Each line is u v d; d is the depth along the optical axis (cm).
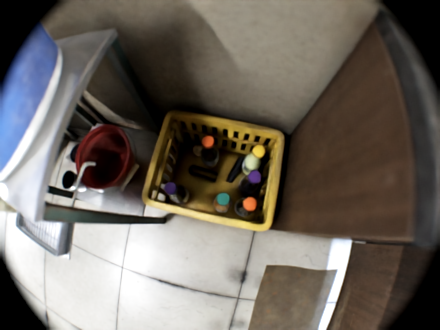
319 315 83.9
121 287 88.4
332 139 30.9
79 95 25.4
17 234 91.5
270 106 48.6
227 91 46.6
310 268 91.4
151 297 87.8
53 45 21.1
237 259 93.3
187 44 33.4
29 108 18.4
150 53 37.0
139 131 74.5
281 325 83.5
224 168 76.5
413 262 39.1
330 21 21.0
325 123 34.6
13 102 15.0
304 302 86.5
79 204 98.6
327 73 31.9
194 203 73.5
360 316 53.4
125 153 71.9
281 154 53.1
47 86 20.8
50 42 20.0
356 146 23.0
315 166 36.6
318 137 37.4
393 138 15.3
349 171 23.9
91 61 25.4
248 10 23.7
